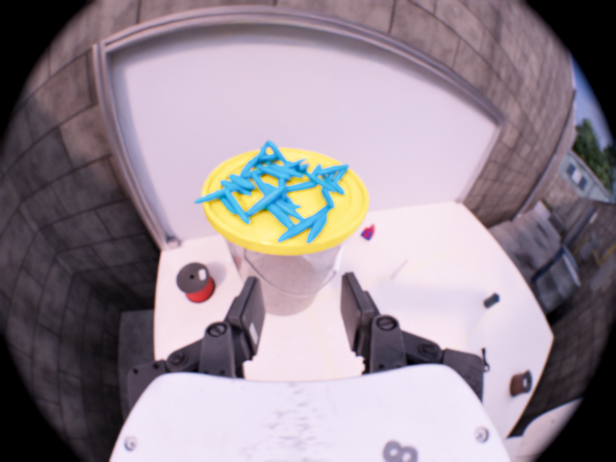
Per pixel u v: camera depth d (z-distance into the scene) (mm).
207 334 67
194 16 193
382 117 581
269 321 543
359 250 774
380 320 76
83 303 673
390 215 960
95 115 303
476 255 841
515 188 1811
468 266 778
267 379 427
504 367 409
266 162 399
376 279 686
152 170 456
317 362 474
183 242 694
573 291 760
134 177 413
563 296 903
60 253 521
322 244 271
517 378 330
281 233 279
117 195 541
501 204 1983
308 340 517
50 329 314
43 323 274
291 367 458
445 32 377
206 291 539
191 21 197
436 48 446
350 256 748
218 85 370
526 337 482
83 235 556
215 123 443
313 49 365
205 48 283
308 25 292
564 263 962
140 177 451
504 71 489
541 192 3270
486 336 521
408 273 718
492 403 318
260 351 478
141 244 754
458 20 311
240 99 419
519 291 682
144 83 277
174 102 354
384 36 328
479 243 917
